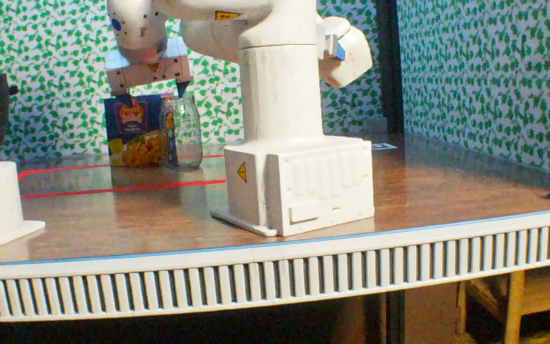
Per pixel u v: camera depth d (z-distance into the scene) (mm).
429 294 1554
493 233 503
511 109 815
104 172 1000
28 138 1259
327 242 508
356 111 1347
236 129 1318
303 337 1537
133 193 782
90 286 465
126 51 812
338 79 819
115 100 1043
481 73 902
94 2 1233
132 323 1485
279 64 551
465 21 937
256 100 564
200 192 760
